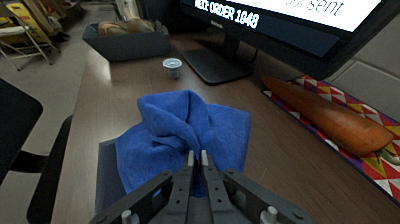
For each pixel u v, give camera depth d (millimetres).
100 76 304
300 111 234
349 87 329
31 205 325
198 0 319
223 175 102
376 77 280
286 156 187
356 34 111
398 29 232
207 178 92
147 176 128
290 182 162
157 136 157
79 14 3813
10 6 1716
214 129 174
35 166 421
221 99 269
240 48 488
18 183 708
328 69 139
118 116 222
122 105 241
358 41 112
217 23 285
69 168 158
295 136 214
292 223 58
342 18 115
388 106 276
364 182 166
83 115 218
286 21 159
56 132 959
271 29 180
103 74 310
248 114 229
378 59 269
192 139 137
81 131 196
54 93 1263
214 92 285
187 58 372
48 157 423
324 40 133
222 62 367
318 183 163
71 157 168
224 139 162
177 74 309
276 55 188
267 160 182
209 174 97
